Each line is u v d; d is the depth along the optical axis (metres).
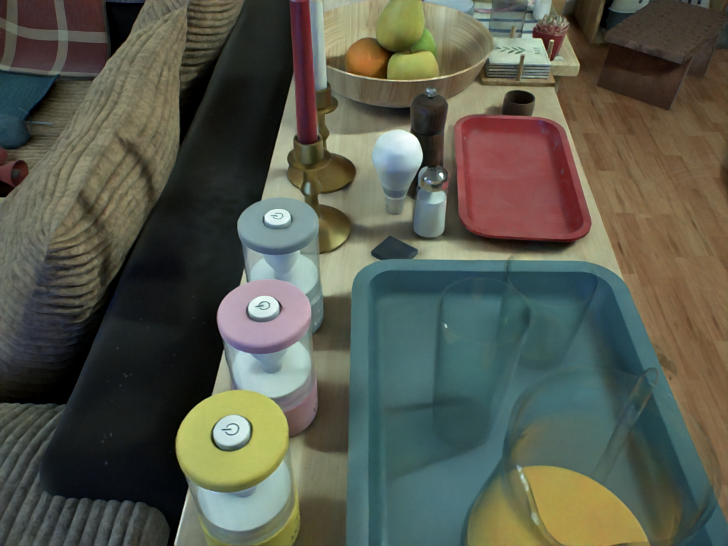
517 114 0.928
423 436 0.550
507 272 0.656
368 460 0.499
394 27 0.904
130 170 0.804
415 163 0.711
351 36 1.042
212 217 0.850
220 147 0.974
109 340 0.699
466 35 1.005
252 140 1.005
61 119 1.592
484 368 0.603
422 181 0.695
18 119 1.464
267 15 1.331
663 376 0.560
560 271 0.656
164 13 1.177
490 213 0.778
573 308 0.661
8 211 0.901
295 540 0.489
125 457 0.600
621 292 0.634
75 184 0.714
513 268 0.658
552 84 1.011
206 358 0.714
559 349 0.621
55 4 1.710
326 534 0.493
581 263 0.664
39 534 0.608
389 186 0.735
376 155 0.713
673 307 1.750
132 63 0.925
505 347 0.622
